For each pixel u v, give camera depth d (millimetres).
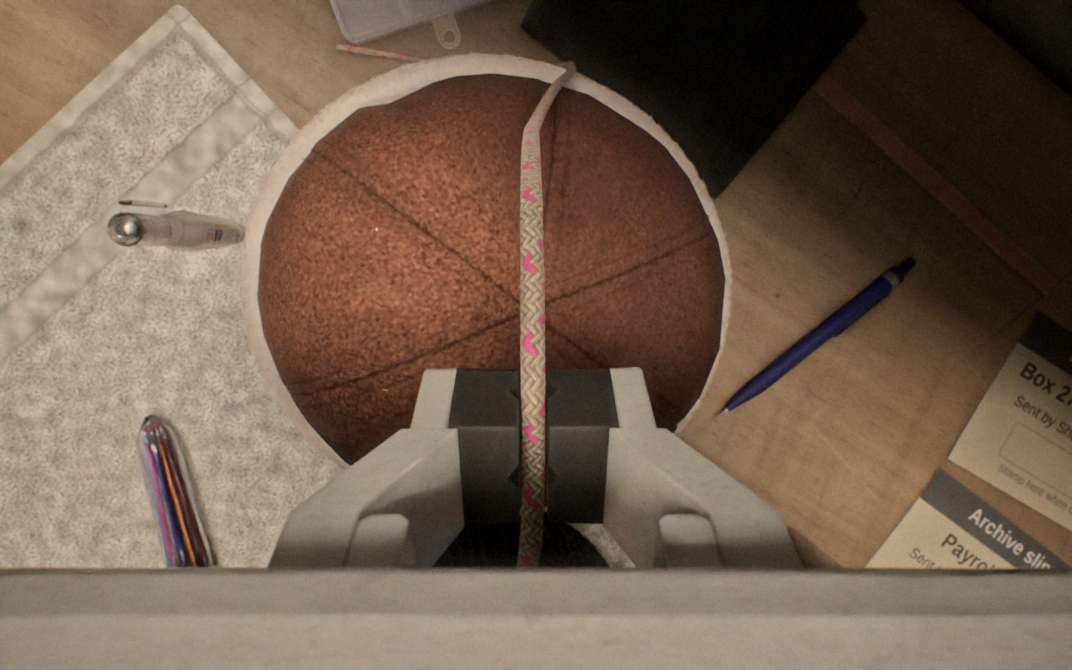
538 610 58
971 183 410
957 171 407
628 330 241
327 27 352
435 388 101
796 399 416
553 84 252
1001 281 421
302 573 62
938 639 55
